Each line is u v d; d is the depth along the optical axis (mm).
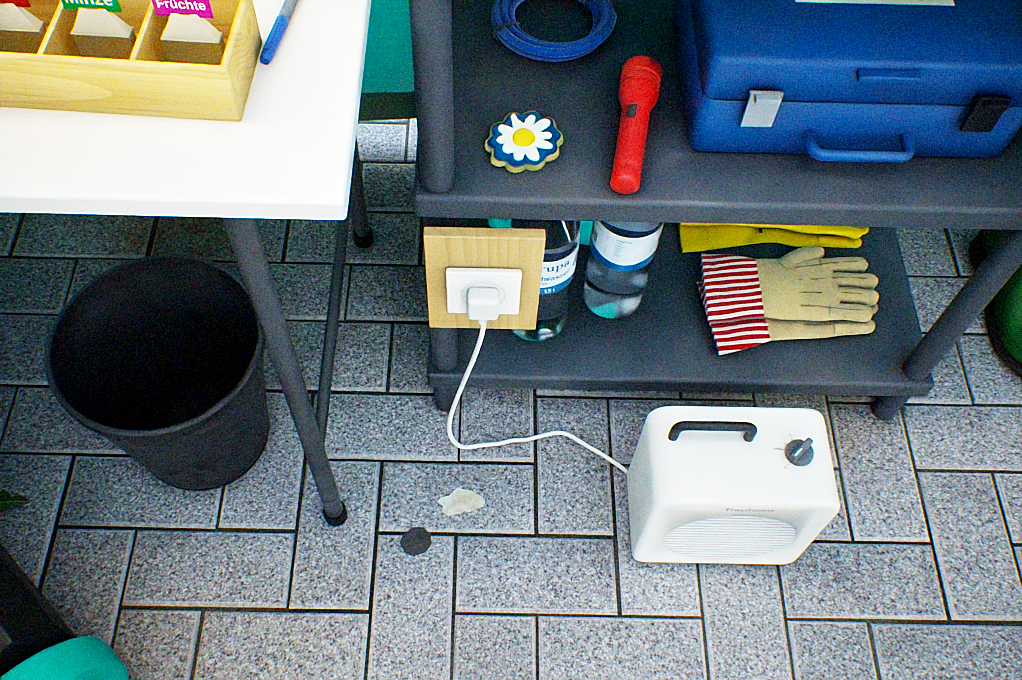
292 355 955
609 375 1334
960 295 1188
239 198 665
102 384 1284
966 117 978
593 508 1362
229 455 1276
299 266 1564
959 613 1294
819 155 992
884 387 1340
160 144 689
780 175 1027
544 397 1456
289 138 694
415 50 850
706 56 960
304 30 752
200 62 703
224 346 1372
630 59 1056
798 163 1037
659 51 1121
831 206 1009
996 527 1358
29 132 692
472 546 1329
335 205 668
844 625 1283
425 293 1543
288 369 967
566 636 1268
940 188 1023
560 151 1038
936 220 1023
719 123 1001
